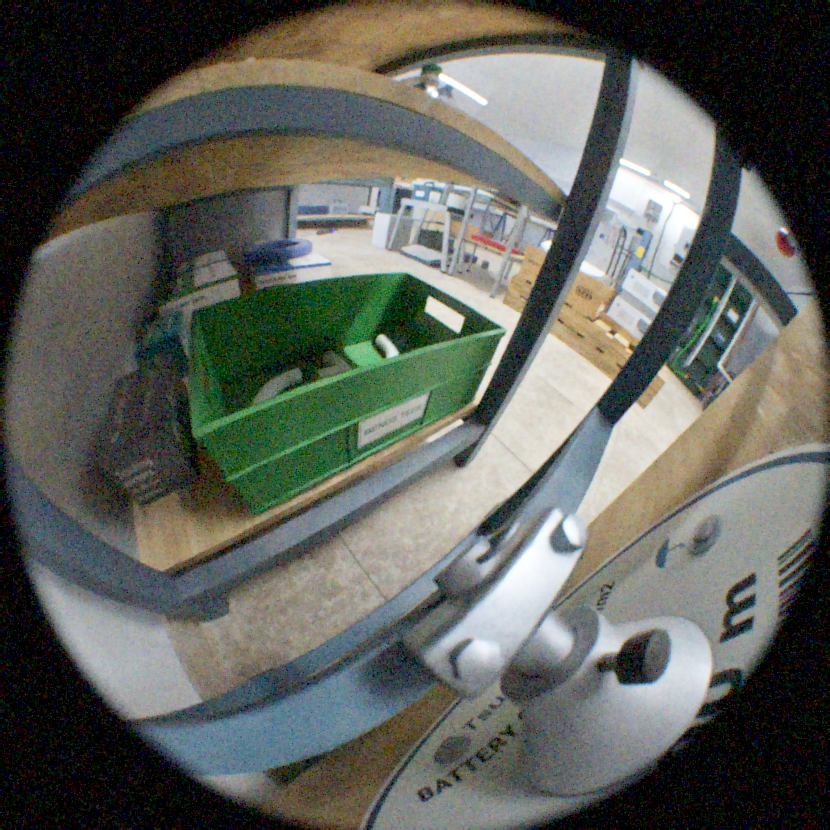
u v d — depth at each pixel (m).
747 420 0.067
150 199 0.141
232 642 0.221
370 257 1.665
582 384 0.986
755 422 0.057
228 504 0.235
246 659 0.211
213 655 0.187
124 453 0.139
